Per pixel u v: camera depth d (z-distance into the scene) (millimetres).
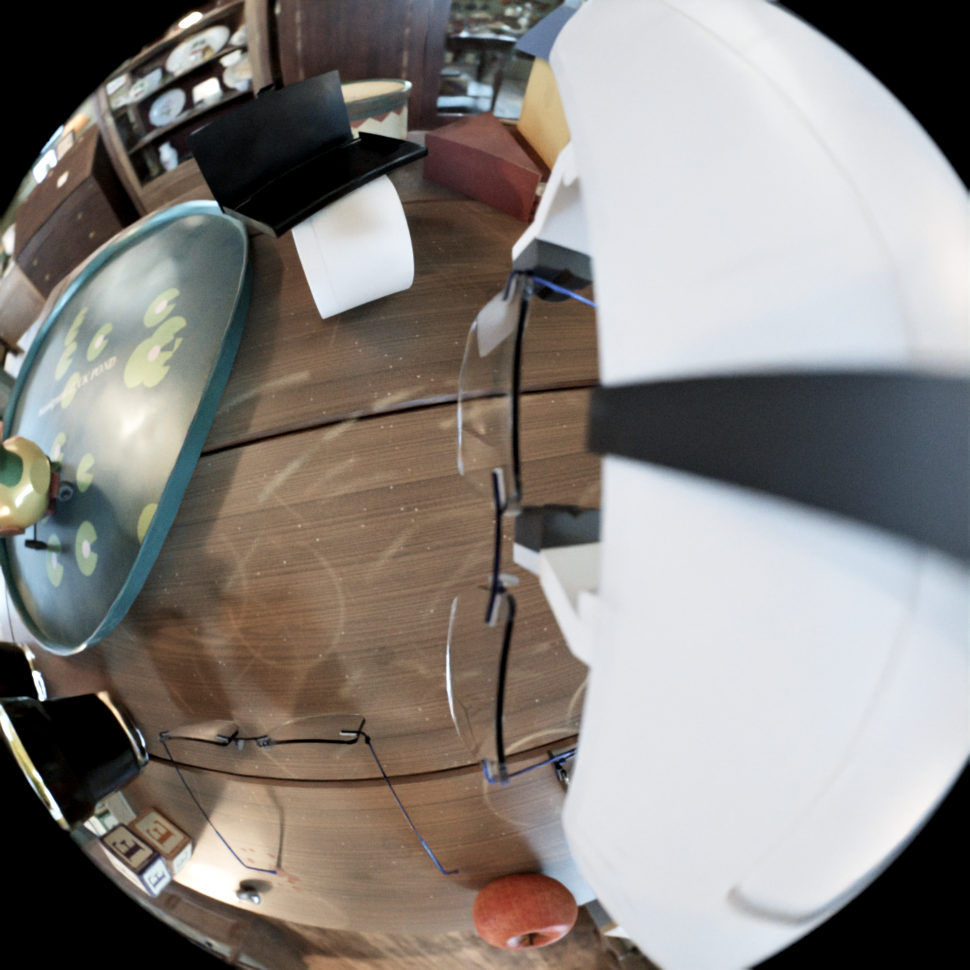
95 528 120
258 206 107
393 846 113
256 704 126
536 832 128
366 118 156
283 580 146
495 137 193
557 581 67
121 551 123
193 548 140
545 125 185
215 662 127
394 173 230
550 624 162
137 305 158
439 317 193
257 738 103
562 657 159
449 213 221
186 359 158
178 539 139
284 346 174
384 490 165
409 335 187
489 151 183
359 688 140
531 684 153
